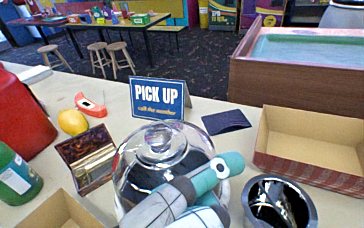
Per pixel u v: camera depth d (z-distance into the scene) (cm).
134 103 48.9
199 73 279.9
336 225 26.9
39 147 43.0
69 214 31.2
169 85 43.7
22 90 38.3
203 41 386.2
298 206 24.8
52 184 36.7
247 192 24.7
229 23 403.2
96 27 259.5
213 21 414.7
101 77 301.0
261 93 60.2
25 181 32.6
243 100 64.7
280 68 53.0
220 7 391.6
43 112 43.7
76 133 44.1
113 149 40.0
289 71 52.4
